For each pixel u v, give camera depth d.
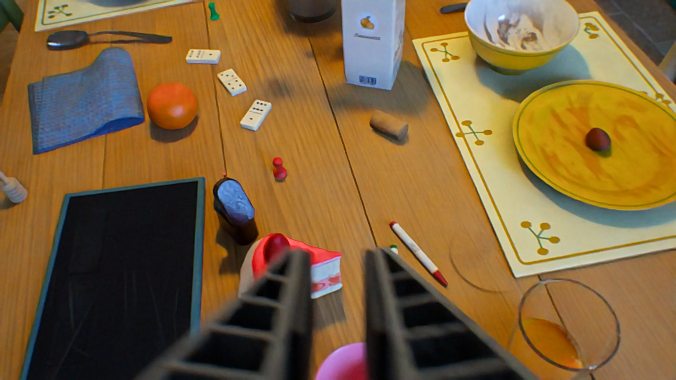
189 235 0.567
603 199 0.552
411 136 0.653
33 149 0.671
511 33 0.730
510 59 0.642
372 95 0.702
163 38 0.797
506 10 0.723
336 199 0.599
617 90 0.650
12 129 0.699
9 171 0.653
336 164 0.631
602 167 0.591
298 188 0.612
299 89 0.717
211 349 0.070
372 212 0.585
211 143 0.664
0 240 0.589
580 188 0.565
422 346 0.068
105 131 0.684
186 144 0.665
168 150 0.660
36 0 0.892
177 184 0.612
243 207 0.524
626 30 1.952
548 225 0.556
